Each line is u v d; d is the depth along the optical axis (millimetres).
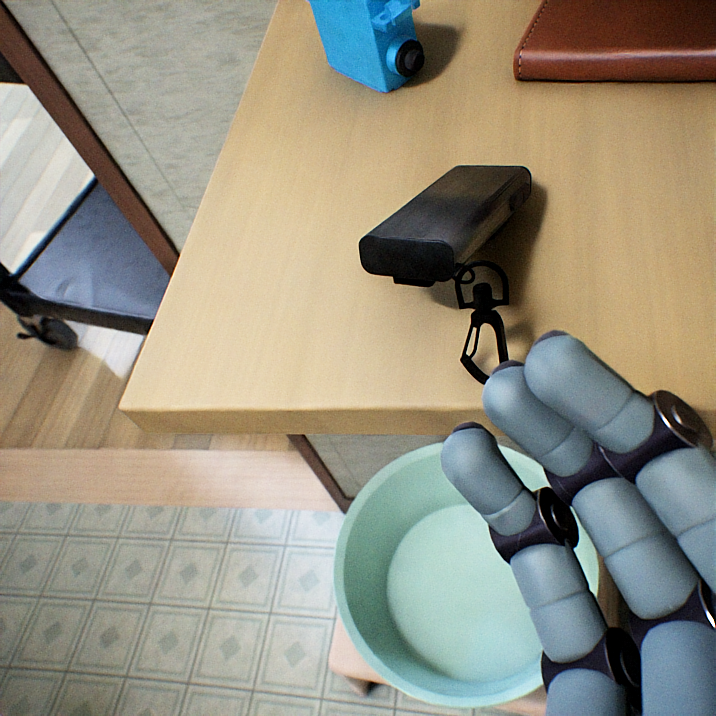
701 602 125
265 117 289
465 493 146
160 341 227
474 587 714
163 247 563
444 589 720
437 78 273
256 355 213
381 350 201
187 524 1097
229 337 221
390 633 690
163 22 401
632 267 195
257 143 280
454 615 703
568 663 137
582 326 188
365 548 712
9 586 1117
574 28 247
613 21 243
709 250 192
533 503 145
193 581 1037
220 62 416
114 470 1198
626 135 227
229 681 939
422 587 727
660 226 201
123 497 1160
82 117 466
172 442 1202
